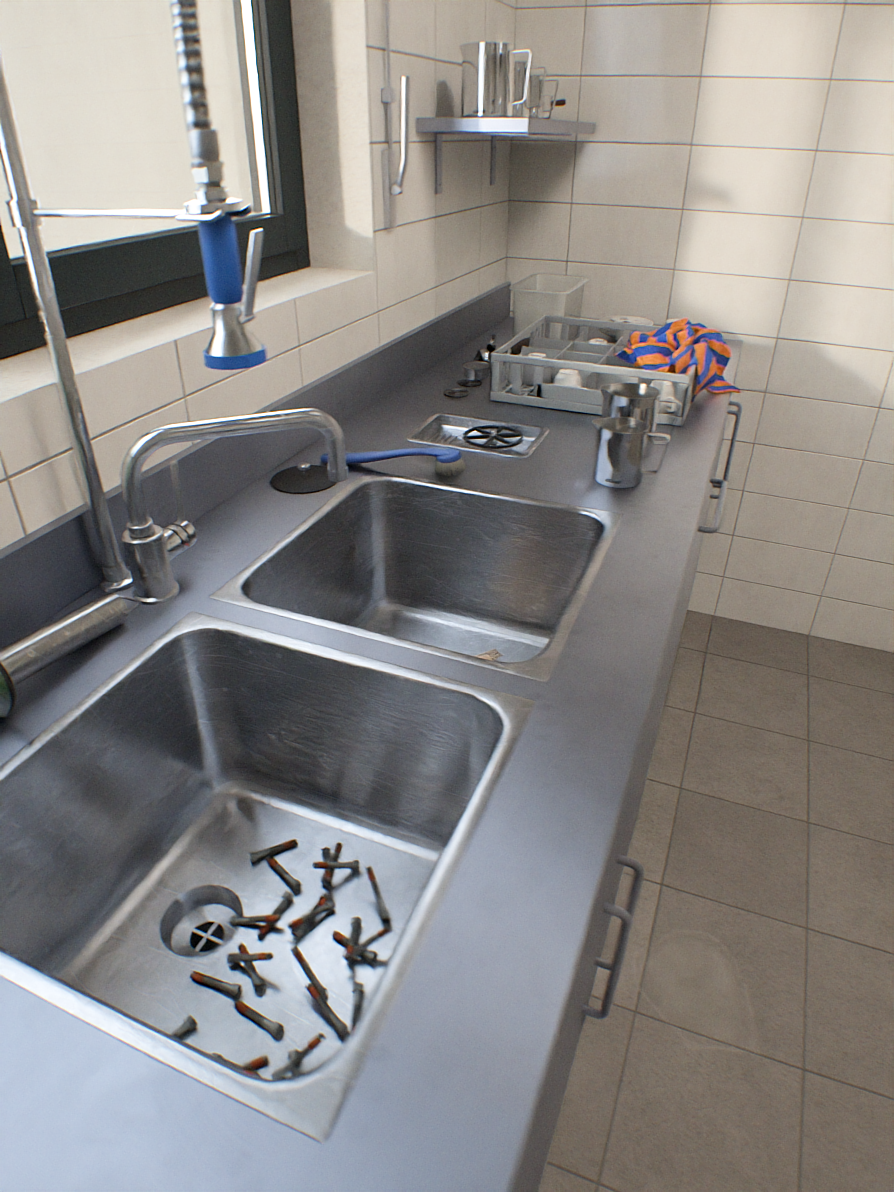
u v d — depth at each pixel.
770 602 2.391
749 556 2.341
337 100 1.316
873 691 2.154
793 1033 1.324
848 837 1.705
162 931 0.802
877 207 1.761
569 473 1.236
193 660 0.866
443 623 1.296
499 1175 0.403
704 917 1.533
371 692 0.808
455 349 1.893
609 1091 1.246
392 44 1.331
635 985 1.409
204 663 0.874
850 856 1.659
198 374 1.050
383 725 0.827
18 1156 0.404
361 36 1.246
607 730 0.713
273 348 1.203
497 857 0.589
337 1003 0.734
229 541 1.031
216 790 0.958
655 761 1.918
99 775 0.765
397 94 1.388
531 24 1.840
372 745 0.851
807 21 1.629
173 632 0.844
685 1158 1.155
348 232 1.435
